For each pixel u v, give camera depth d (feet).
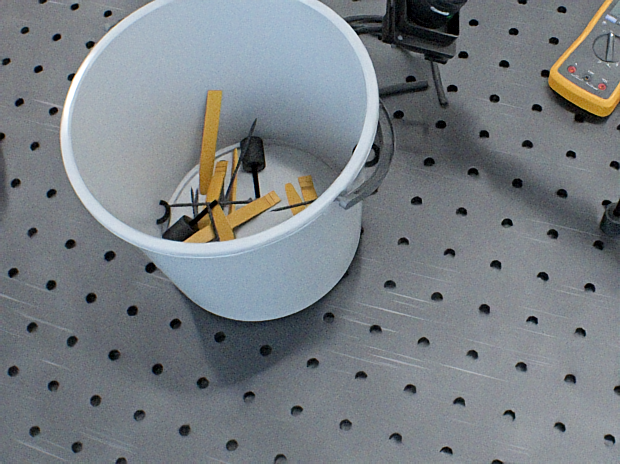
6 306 3.041
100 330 3.013
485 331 3.051
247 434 2.858
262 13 2.815
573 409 2.925
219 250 2.302
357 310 3.078
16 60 3.565
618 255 3.198
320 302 3.088
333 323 3.053
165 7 2.711
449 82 3.543
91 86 2.609
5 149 3.355
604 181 3.343
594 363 3.003
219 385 2.935
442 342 3.029
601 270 3.169
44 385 2.908
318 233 2.572
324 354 2.998
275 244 2.438
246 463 2.811
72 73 3.536
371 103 2.529
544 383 2.966
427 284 3.130
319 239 2.616
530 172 3.354
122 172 2.847
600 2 3.760
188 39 2.856
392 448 2.850
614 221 3.144
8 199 3.249
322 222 2.532
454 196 3.299
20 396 2.885
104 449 2.812
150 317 3.043
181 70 2.939
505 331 3.053
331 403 2.917
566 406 2.929
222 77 3.051
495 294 3.117
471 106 3.490
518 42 3.646
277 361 2.982
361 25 3.638
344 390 2.940
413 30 2.996
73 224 3.207
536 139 3.424
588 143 3.421
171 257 2.452
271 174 3.309
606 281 3.149
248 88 3.122
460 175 3.342
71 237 3.181
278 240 2.350
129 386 2.920
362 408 2.912
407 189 3.309
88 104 2.605
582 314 3.087
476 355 3.049
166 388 2.923
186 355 2.981
